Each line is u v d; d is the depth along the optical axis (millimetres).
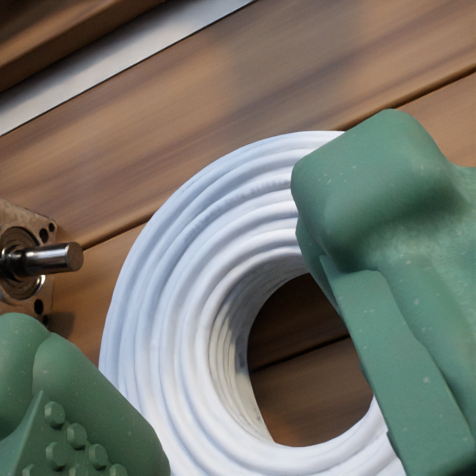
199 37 396
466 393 58
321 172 77
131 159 392
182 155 380
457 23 337
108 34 425
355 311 70
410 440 56
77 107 418
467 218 73
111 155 399
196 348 287
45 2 425
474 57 329
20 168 423
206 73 388
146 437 99
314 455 261
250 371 337
